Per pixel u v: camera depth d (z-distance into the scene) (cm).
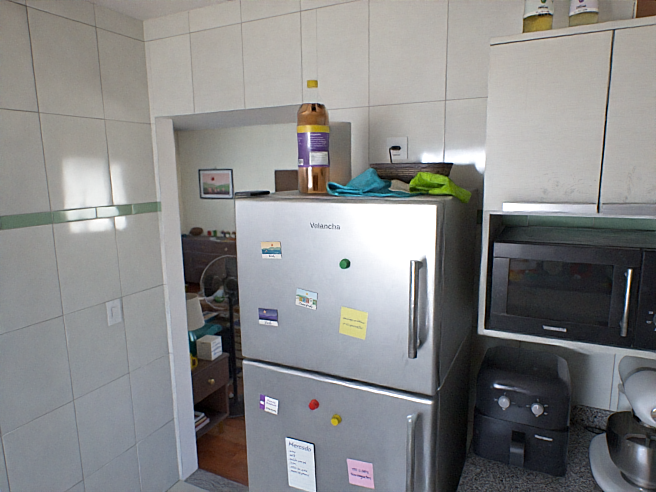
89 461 210.0
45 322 187.2
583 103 109.9
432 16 161.4
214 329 353.9
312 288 121.8
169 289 245.0
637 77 104.3
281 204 121.9
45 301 186.6
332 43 179.9
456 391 142.0
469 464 139.5
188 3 199.5
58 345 192.9
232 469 273.9
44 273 185.6
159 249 240.5
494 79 117.9
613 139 108.4
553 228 147.3
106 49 204.7
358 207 112.0
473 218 151.8
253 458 141.8
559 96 112.0
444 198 108.7
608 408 156.3
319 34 181.7
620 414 133.4
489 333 131.1
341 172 150.6
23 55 172.8
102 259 209.7
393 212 108.1
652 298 109.5
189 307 291.2
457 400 145.1
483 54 156.0
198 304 297.9
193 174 703.4
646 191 107.1
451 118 164.2
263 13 191.5
